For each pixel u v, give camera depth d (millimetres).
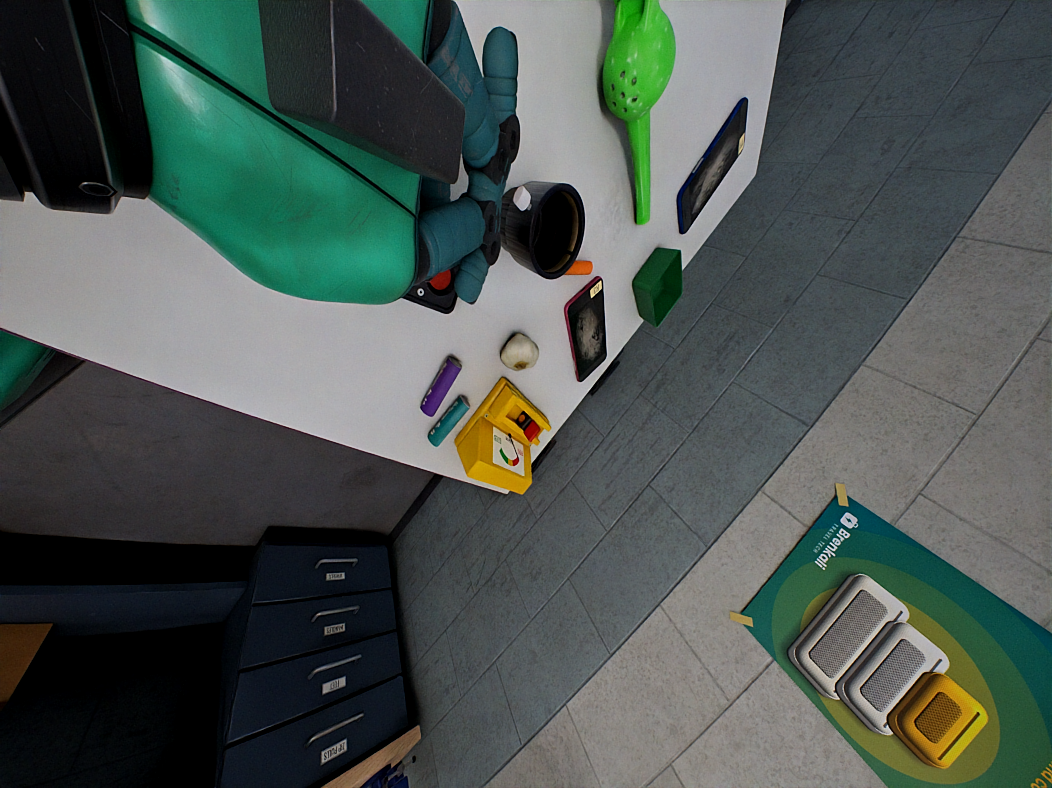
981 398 516
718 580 679
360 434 256
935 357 581
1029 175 573
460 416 297
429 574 1289
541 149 219
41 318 117
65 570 757
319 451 1073
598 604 823
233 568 1107
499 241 134
